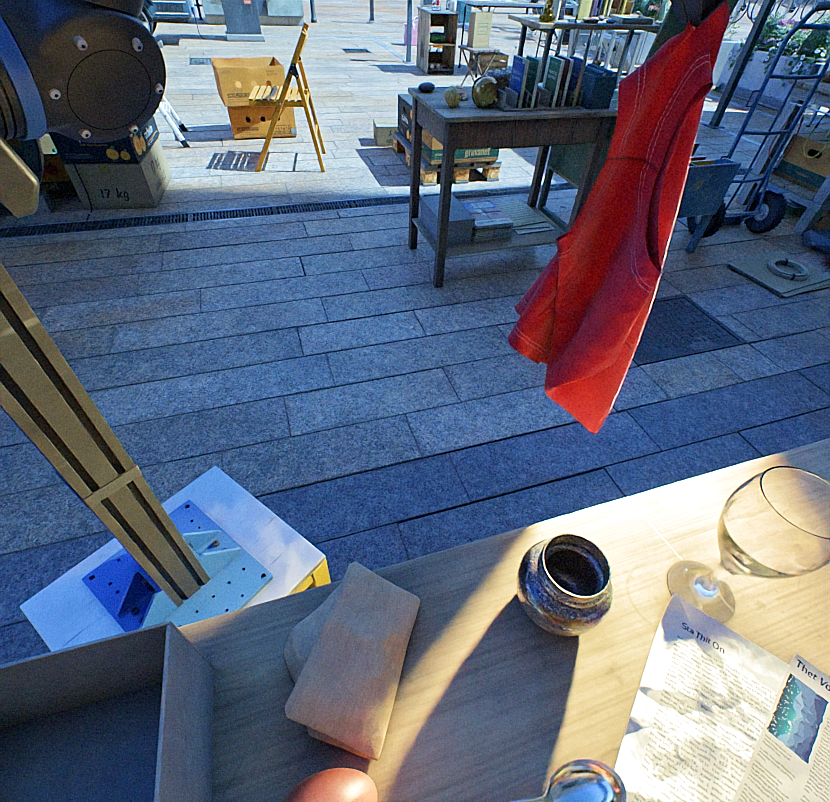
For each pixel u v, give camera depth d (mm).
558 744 398
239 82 3803
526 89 1904
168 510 860
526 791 375
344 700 379
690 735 406
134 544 595
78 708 397
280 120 3796
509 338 503
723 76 5992
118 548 804
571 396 544
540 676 434
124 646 346
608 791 365
